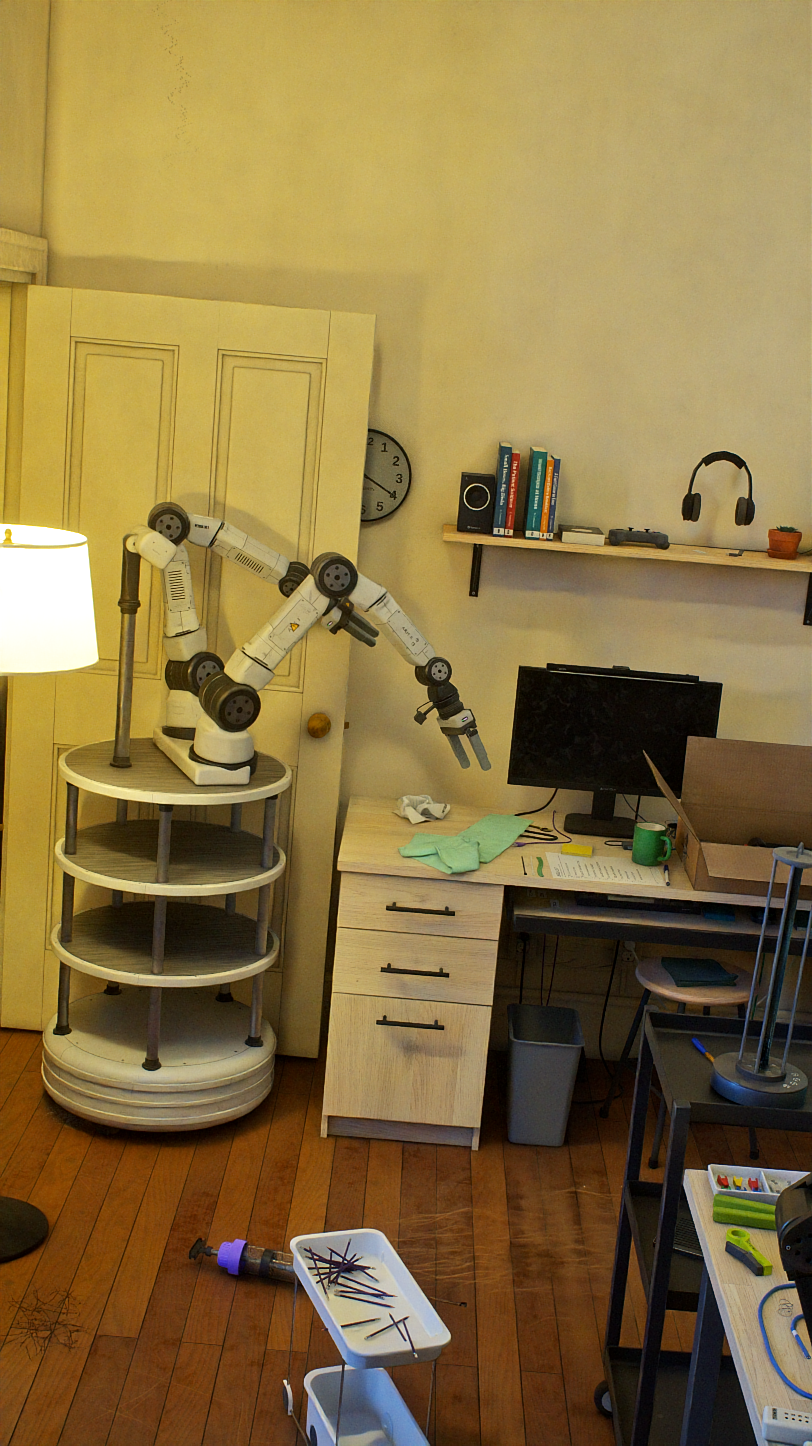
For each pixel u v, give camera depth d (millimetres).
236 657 4194
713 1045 3154
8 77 4129
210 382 4493
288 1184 4160
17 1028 4919
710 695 4617
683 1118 2801
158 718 4686
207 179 4572
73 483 4578
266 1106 4564
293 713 4664
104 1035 4421
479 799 4916
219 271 4621
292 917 4784
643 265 4602
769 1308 2384
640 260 4599
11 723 4756
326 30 4490
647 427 4691
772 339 4637
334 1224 3992
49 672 3414
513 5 4470
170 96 4530
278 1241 3897
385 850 4346
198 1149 4296
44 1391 3286
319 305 4636
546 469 4516
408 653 4259
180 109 4536
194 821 4691
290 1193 4117
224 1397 3316
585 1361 3536
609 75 4503
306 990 4826
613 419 4688
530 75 4506
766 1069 2943
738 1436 3152
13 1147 4224
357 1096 4371
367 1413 3290
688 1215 3206
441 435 4703
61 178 4577
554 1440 3272
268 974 4822
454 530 4621
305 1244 3280
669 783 4671
